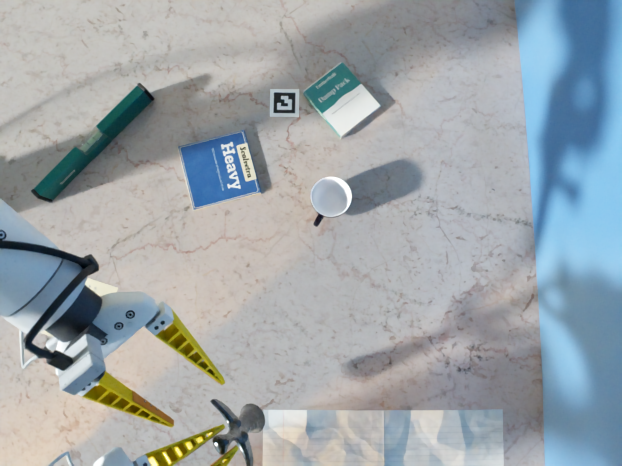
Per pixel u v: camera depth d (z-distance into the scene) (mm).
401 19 807
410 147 771
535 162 742
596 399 566
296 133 777
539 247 728
